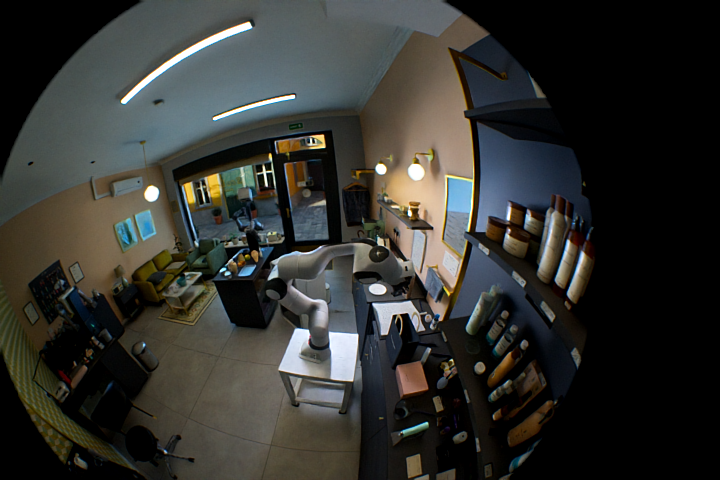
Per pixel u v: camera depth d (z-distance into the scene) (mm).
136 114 1041
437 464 270
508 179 306
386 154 1795
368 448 708
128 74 431
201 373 1823
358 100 2007
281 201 3815
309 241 4154
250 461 936
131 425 999
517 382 171
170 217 4188
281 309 2507
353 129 2766
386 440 494
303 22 457
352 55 852
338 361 1090
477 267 593
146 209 3373
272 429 1232
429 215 1098
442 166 791
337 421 1233
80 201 1666
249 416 1358
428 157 911
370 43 625
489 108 145
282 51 815
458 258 783
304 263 742
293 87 1575
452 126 553
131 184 2686
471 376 335
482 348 395
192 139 2812
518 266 210
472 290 630
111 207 2417
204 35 424
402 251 1761
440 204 920
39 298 851
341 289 2980
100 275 2233
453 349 452
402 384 653
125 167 2517
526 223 224
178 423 1201
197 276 3144
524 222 247
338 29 513
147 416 1179
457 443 300
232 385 1687
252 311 2286
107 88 411
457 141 567
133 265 3071
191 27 303
